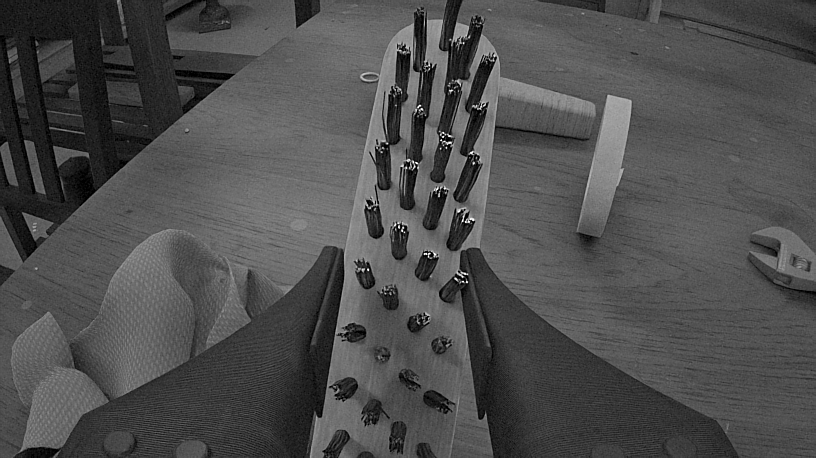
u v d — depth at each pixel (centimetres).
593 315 34.4
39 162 64.6
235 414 6.8
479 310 9.9
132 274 26.8
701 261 38.4
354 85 58.6
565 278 37.0
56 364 25.0
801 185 47.0
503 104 50.4
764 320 33.8
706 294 35.8
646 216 42.4
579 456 6.2
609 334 33.2
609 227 41.2
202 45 268.0
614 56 68.2
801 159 50.9
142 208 41.7
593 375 7.8
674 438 6.3
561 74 62.6
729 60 71.4
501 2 83.5
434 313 13.7
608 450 6.2
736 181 46.9
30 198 67.9
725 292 36.0
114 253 37.6
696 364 31.2
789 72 70.9
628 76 63.4
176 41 274.3
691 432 6.4
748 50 76.1
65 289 34.5
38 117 60.8
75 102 91.5
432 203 12.4
